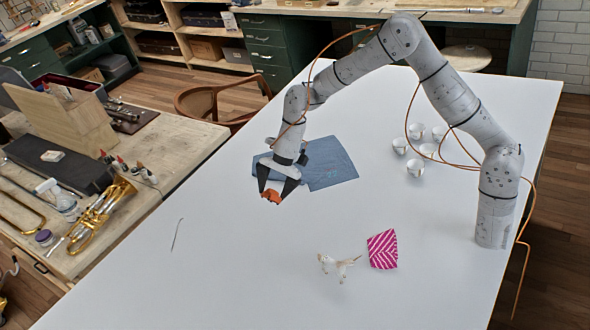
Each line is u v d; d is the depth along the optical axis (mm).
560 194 2318
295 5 2998
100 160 1954
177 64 4795
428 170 1490
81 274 1502
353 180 1531
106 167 1804
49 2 4178
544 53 2903
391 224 1339
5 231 1689
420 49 988
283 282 1255
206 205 1594
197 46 4445
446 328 1049
